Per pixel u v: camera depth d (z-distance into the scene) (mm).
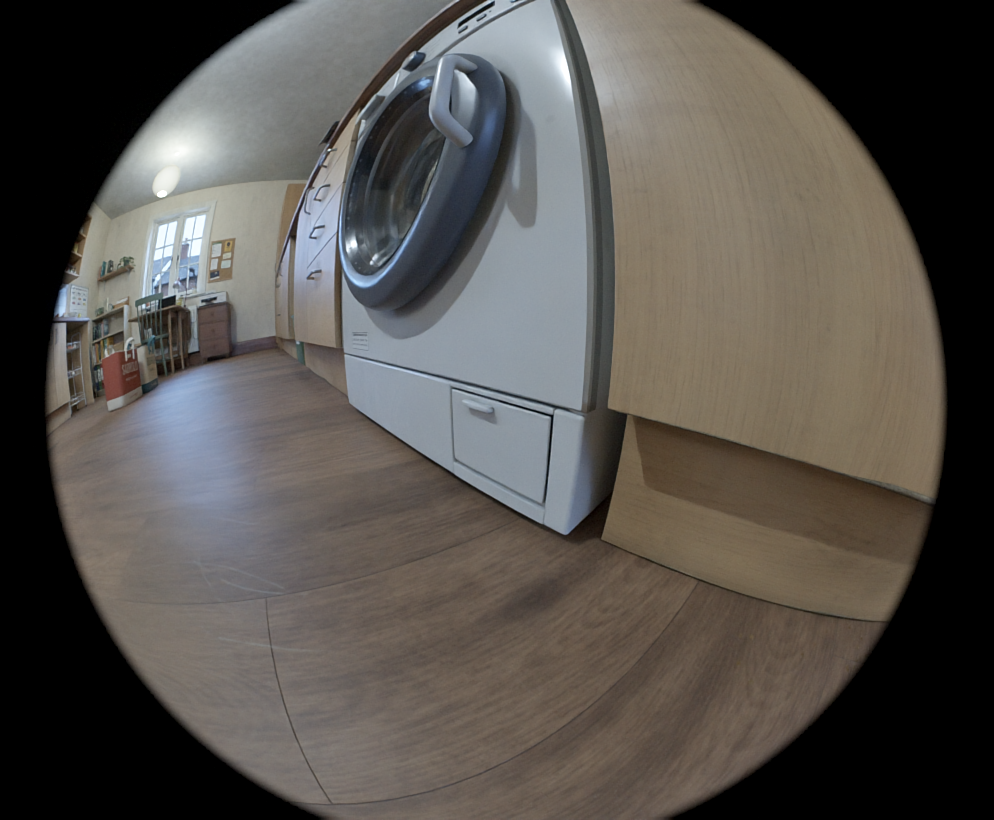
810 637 64
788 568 120
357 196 416
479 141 188
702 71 50
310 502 305
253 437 470
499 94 166
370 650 140
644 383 164
